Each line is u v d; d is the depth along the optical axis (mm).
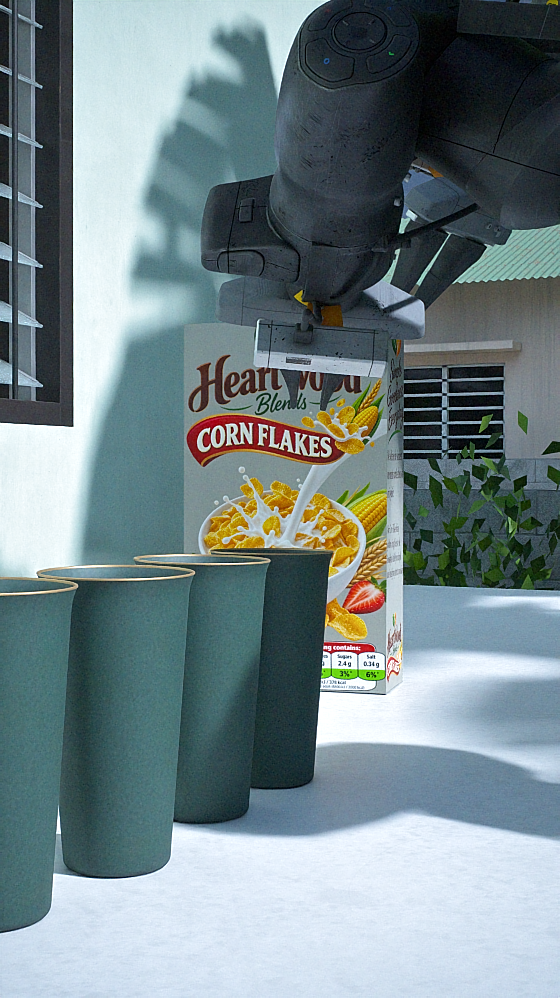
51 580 580
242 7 2837
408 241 885
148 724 603
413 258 1057
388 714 1021
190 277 2649
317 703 791
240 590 695
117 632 593
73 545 2291
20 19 2239
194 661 691
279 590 765
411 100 762
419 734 943
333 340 887
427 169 1081
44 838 542
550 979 485
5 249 2223
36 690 531
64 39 2247
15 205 2138
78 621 595
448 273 1110
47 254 2255
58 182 2242
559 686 1156
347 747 898
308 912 559
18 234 2267
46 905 548
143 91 2479
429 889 591
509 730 958
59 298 2247
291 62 762
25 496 2165
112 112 2384
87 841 605
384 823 703
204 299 2702
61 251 2248
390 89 744
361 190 795
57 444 2245
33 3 2251
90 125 2322
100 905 568
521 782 796
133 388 2461
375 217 826
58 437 2247
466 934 533
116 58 2394
